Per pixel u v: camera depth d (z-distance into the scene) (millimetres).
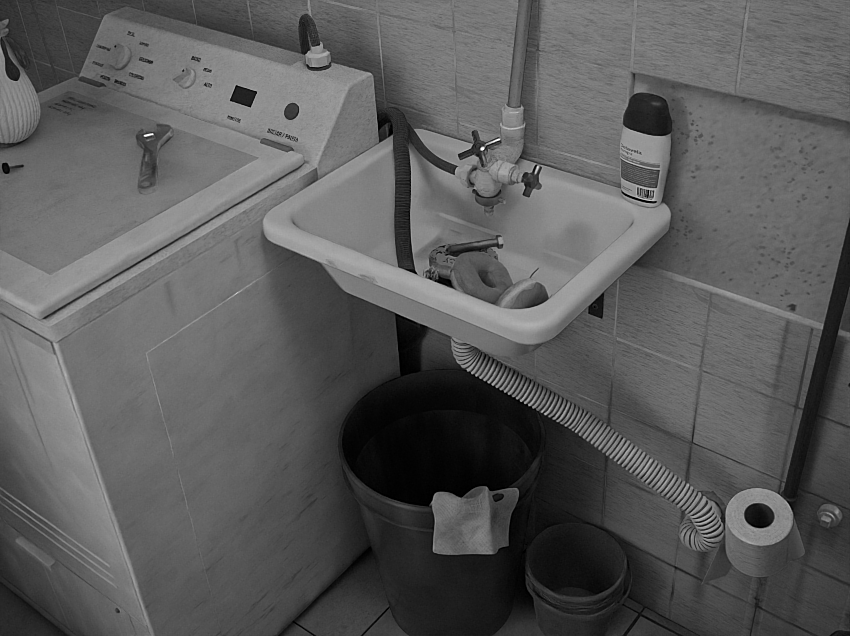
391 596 1938
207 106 1748
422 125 1739
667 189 1512
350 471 1745
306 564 1962
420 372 1943
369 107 1668
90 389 1400
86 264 1384
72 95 1827
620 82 1462
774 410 1582
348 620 2028
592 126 1529
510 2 1510
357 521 2057
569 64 1500
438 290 1358
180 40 1811
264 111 1684
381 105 1780
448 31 1609
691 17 1346
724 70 1355
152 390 1493
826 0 1230
